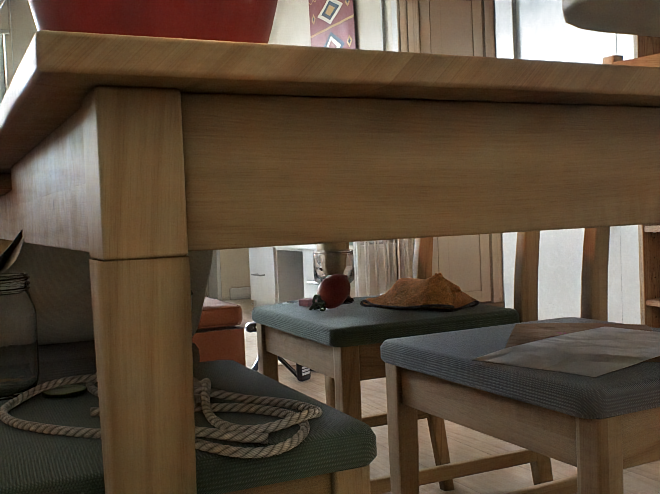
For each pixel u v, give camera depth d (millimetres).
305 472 653
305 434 657
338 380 1299
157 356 518
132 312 510
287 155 572
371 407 2626
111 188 502
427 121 624
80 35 457
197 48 487
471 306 1476
